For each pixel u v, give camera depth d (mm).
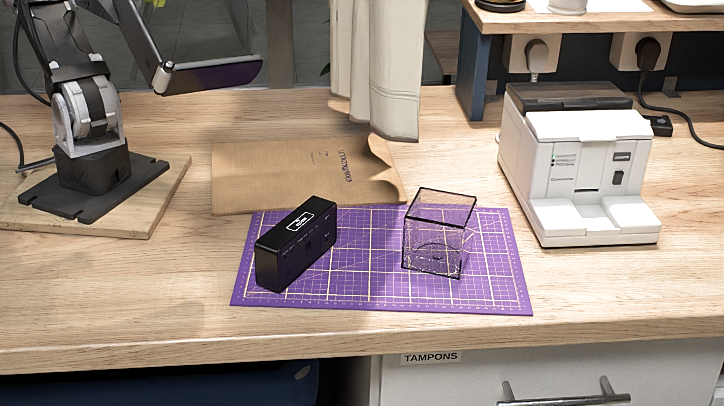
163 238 1108
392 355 1010
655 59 1453
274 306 987
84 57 1119
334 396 1807
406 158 1316
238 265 1060
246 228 1133
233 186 1216
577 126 1116
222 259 1070
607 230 1095
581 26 1344
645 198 1225
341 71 1262
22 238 1101
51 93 1092
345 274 1043
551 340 990
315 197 1073
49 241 1097
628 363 1058
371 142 1349
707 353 1063
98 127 1102
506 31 1335
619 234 1102
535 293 1023
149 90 3361
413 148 1346
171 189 1190
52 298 994
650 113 1480
